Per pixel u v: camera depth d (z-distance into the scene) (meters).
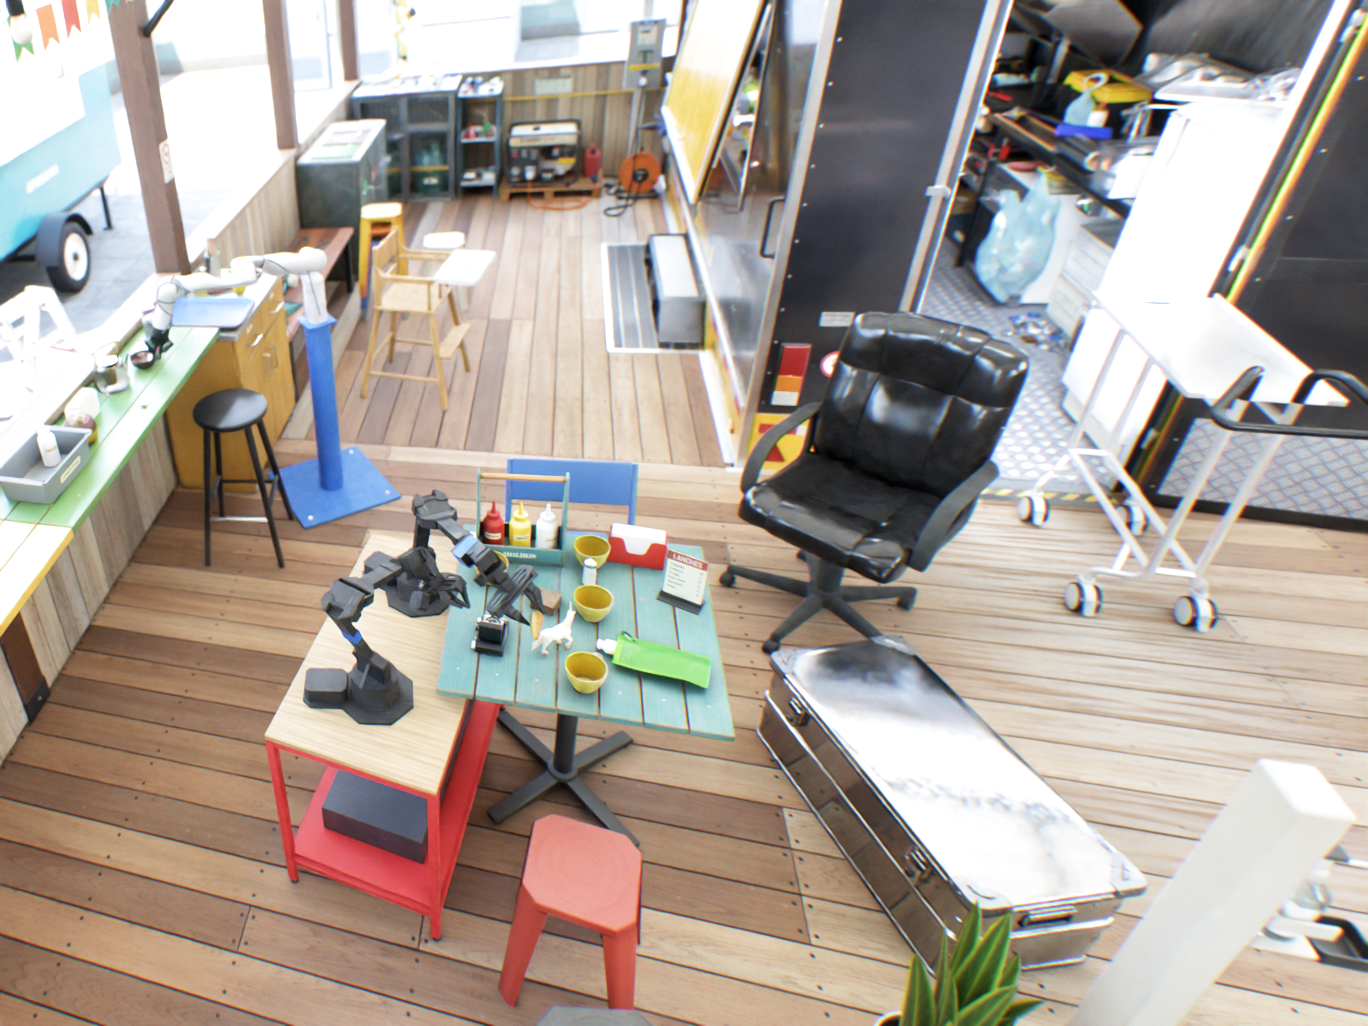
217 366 4.042
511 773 2.853
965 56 2.974
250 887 2.648
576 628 2.384
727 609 3.317
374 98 7.502
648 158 6.996
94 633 3.686
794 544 2.930
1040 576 3.244
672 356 4.959
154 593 3.850
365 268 5.710
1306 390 2.455
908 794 2.258
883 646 2.659
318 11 12.078
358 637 2.156
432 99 7.359
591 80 7.356
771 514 2.976
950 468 2.837
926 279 3.367
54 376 3.587
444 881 2.449
